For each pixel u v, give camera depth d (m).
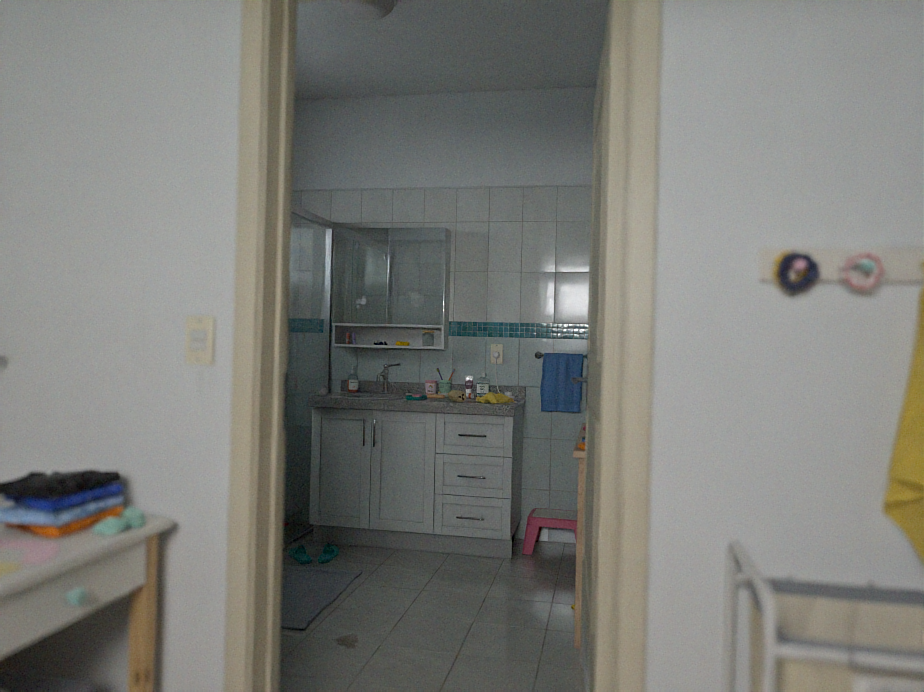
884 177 1.417
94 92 1.772
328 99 4.376
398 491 3.784
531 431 4.105
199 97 1.715
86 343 1.771
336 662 2.481
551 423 4.085
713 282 1.479
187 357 1.706
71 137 1.784
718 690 1.471
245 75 1.676
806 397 1.442
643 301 1.493
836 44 1.437
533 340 4.108
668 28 1.501
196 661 1.704
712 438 1.477
